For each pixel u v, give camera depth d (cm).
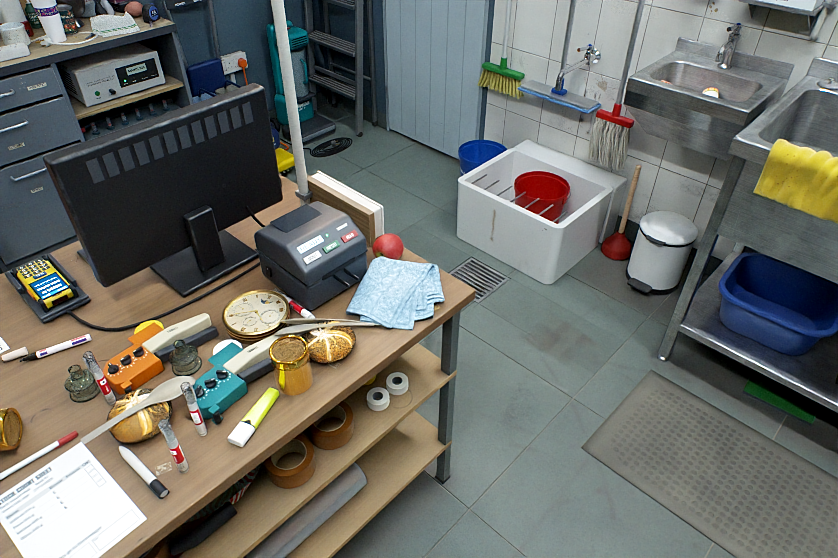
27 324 123.5
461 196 261.8
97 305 128.0
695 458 187.7
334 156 336.9
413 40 312.2
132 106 279.7
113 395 107.1
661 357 218.8
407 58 321.4
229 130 125.4
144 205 118.6
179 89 275.0
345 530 149.5
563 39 252.3
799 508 174.9
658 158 247.5
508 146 300.9
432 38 302.5
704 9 209.3
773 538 168.0
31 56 221.8
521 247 250.8
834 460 187.7
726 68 206.6
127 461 97.7
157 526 90.3
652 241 231.9
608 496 178.2
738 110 182.7
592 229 257.5
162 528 90.4
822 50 191.0
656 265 239.1
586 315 237.9
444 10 288.9
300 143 141.6
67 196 106.7
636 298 245.7
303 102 347.7
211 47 315.0
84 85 242.0
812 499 177.1
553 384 210.9
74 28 238.6
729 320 201.7
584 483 181.5
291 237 122.2
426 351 155.6
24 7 246.3
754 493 178.5
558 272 251.0
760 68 204.3
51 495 94.1
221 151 126.3
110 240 116.5
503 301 244.2
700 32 213.7
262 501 123.4
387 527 170.7
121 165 111.5
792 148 153.8
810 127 194.0
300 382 107.8
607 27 236.6
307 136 343.1
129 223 117.9
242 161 131.4
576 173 264.3
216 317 125.2
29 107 226.3
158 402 102.3
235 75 332.6
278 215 154.2
